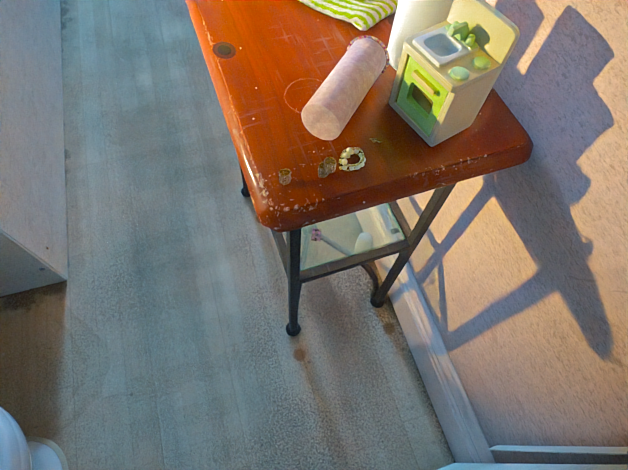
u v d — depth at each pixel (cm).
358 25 57.0
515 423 70.8
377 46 48.0
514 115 53.2
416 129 48.3
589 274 47.5
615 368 47.0
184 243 121.7
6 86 107.2
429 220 71.0
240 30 56.5
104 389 102.1
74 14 169.3
